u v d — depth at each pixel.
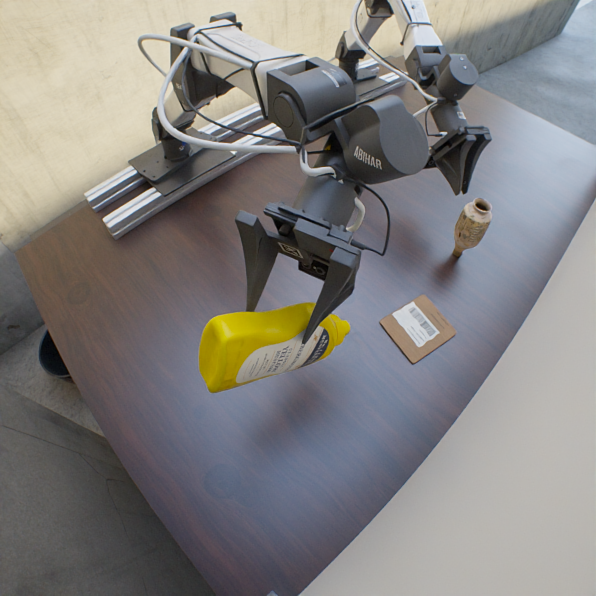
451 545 0.175
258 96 0.347
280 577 0.413
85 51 1.029
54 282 0.673
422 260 0.700
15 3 0.859
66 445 0.697
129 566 0.565
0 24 0.863
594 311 0.249
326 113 0.328
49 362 1.333
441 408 0.541
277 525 0.451
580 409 0.160
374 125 0.278
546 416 0.198
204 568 0.417
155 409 0.539
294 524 0.452
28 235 1.288
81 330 0.613
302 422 0.533
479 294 0.657
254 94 0.371
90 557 0.487
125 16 1.042
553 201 0.815
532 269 0.692
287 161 0.868
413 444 0.512
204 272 0.683
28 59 0.941
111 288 0.664
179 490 0.474
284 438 0.519
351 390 0.560
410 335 0.607
